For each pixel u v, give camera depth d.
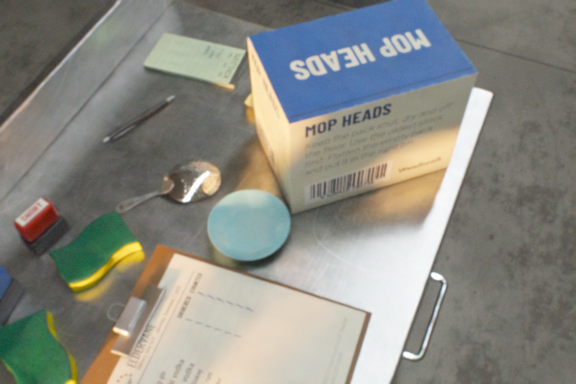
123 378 0.776
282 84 0.791
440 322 1.780
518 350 1.731
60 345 0.778
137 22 1.112
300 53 0.824
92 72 1.037
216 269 0.863
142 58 1.109
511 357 1.720
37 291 0.849
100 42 1.031
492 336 1.755
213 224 0.892
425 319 1.785
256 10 2.566
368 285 0.851
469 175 2.077
